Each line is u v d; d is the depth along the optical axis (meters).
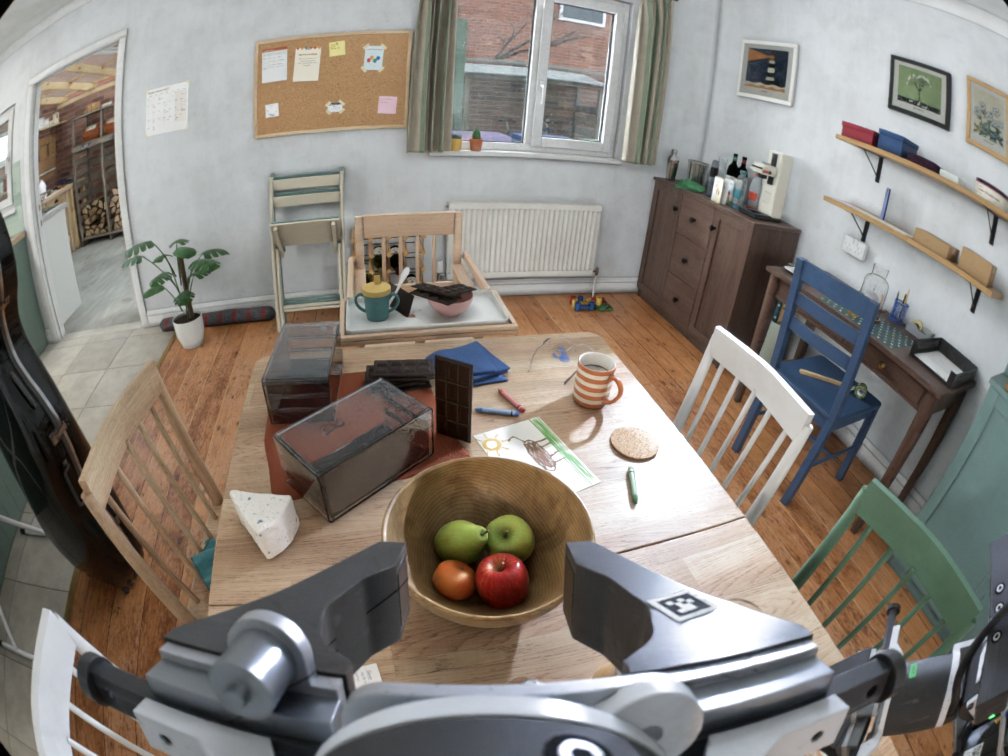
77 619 1.023
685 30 2.563
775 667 0.074
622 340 2.955
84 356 2.341
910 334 1.668
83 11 1.267
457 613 0.514
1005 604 0.118
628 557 0.730
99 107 3.628
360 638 0.117
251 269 2.756
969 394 1.430
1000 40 0.574
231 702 0.055
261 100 2.211
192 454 0.986
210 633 0.080
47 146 3.409
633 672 0.078
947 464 1.555
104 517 0.591
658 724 0.053
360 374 1.095
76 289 2.870
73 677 0.826
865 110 1.718
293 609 0.098
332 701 0.069
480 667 0.561
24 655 0.742
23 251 1.959
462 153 2.720
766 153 2.525
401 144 2.622
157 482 1.649
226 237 2.593
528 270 3.206
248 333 2.703
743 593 0.667
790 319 1.760
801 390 1.766
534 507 0.734
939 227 1.483
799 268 1.635
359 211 2.776
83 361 2.294
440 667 0.556
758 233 2.313
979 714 0.085
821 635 0.585
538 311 3.193
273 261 2.582
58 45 1.312
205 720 0.059
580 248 3.218
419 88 2.346
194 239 2.525
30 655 0.760
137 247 1.981
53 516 0.913
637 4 2.408
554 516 0.713
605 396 1.044
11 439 0.770
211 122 2.181
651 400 1.099
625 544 0.752
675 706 0.053
